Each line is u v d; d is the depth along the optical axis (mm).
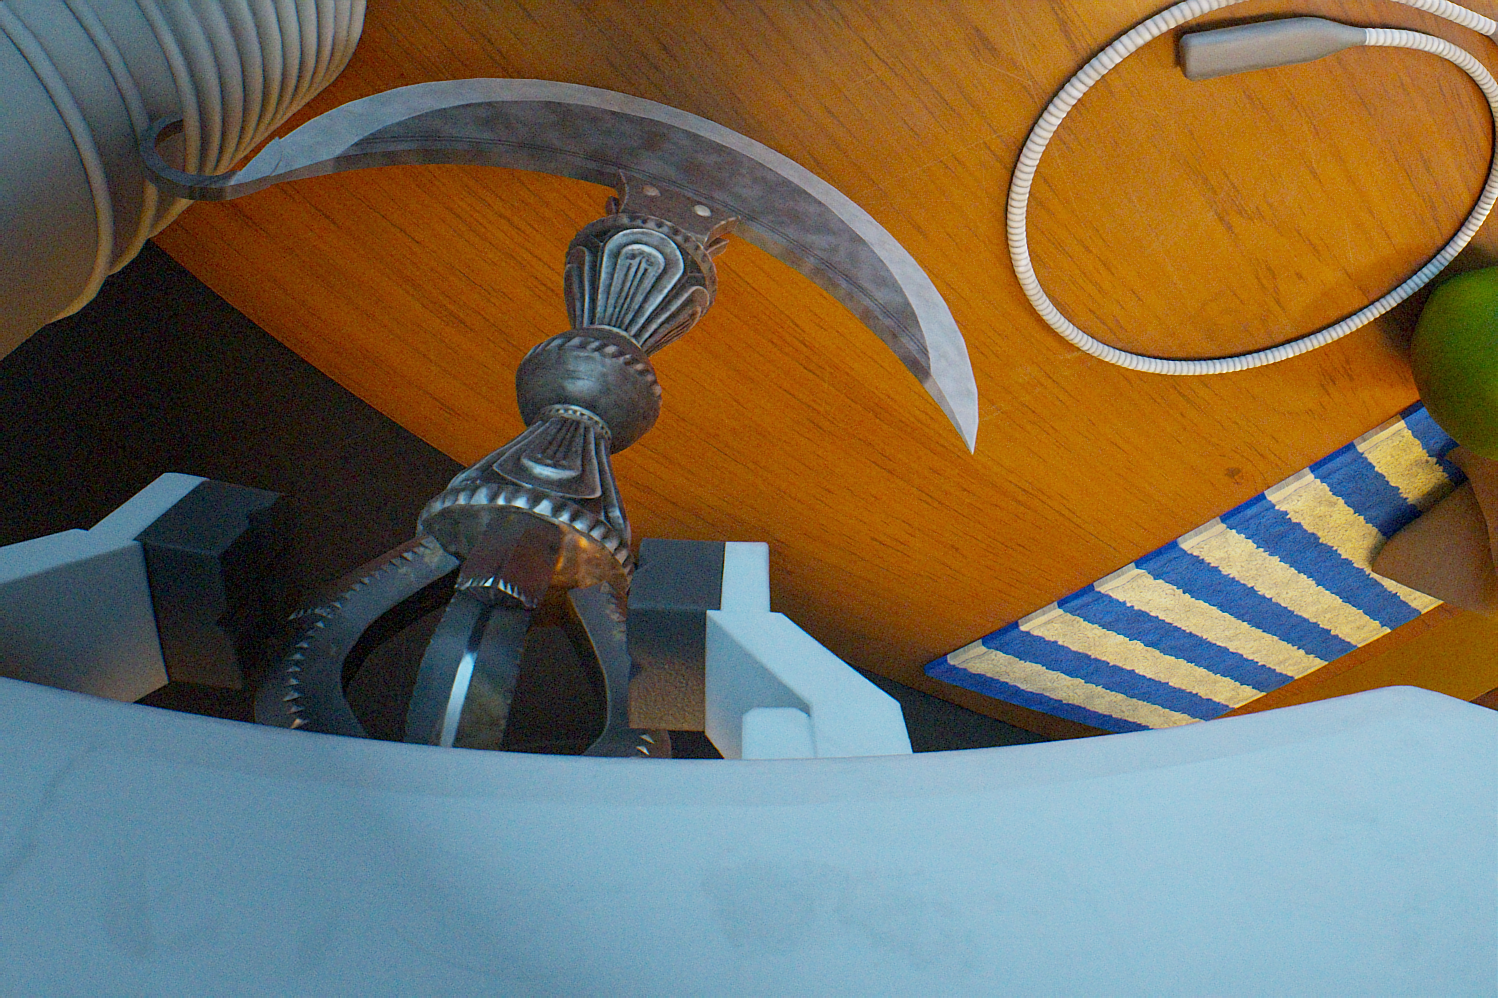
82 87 75
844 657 334
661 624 72
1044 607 350
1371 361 319
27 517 96
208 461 146
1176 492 329
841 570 300
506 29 168
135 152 86
